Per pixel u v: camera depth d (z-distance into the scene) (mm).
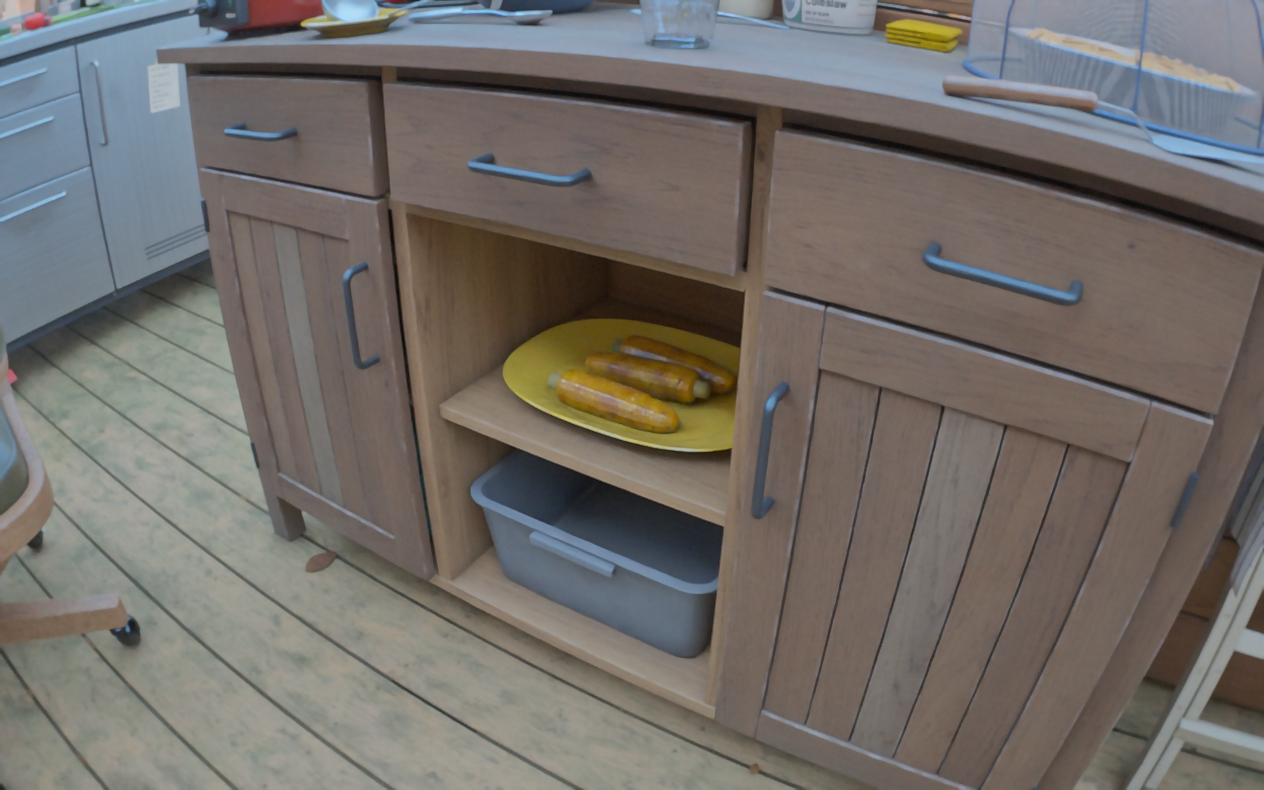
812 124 626
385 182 905
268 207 1010
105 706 1055
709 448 930
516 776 1031
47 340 2114
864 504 726
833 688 840
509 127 755
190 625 1227
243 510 1496
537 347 1138
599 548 1018
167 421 1755
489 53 714
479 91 757
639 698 1155
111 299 2036
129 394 1855
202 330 2156
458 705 1134
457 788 1009
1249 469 620
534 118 736
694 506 890
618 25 850
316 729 1075
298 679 1153
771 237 664
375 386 1033
